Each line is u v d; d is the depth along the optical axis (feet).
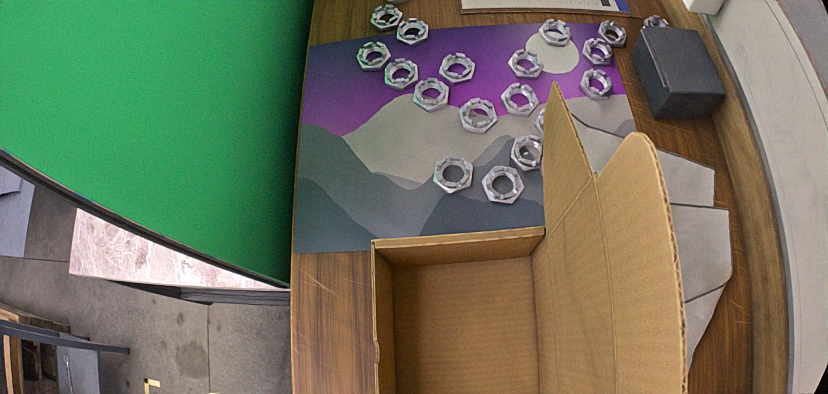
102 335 4.767
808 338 0.625
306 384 1.516
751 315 1.299
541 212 1.633
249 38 1.768
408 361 1.496
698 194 1.542
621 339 0.609
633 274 0.571
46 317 5.014
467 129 1.787
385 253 1.390
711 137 1.624
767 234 1.229
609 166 0.662
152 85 1.084
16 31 0.501
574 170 0.889
